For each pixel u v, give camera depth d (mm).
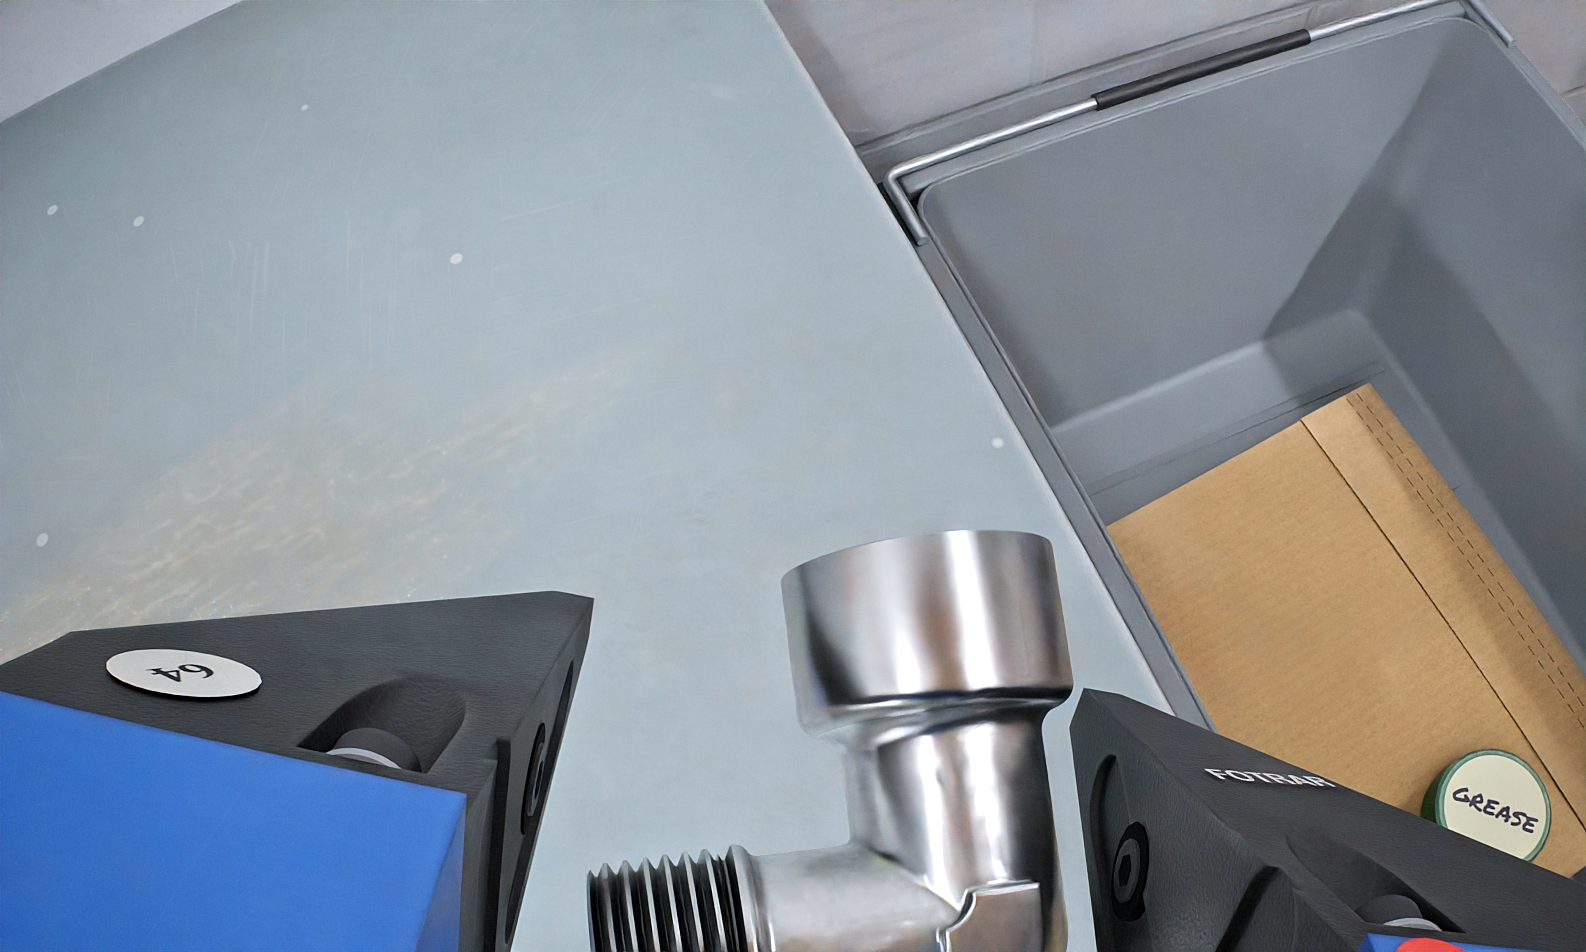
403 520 396
